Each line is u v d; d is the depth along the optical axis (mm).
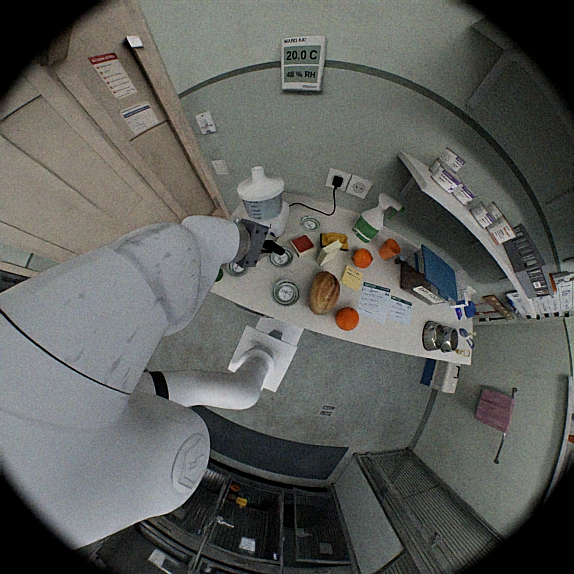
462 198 100
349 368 1112
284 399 1038
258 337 463
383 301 415
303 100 144
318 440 844
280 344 455
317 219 500
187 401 143
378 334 386
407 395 914
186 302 91
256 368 280
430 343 320
